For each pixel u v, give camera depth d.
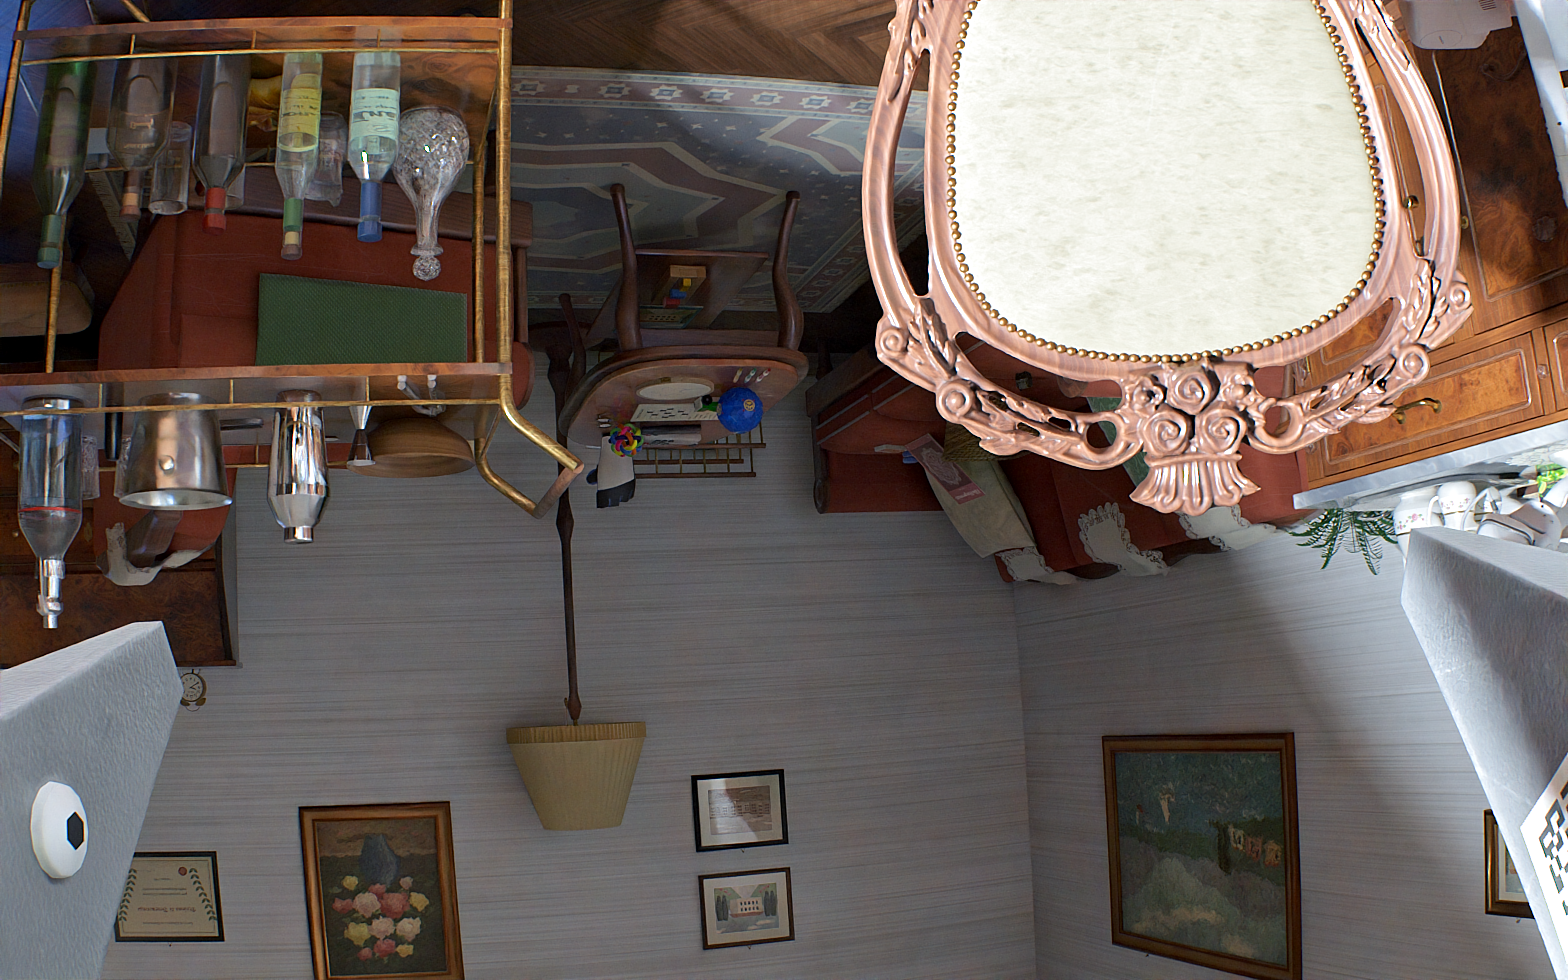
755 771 4.559
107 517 2.580
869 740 4.710
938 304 1.173
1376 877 3.026
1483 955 2.640
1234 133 1.099
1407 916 2.904
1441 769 2.821
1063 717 4.598
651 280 3.377
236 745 4.081
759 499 4.718
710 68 2.552
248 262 2.325
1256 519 3.238
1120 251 1.133
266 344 2.294
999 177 1.143
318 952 4.044
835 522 4.787
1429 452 2.233
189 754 4.030
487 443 1.976
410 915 4.162
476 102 2.026
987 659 4.884
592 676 4.462
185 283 2.246
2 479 3.537
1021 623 4.897
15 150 2.470
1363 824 3.085
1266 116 1.092
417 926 4.163
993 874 4.775
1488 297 2.060
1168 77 1.103
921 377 1.177
